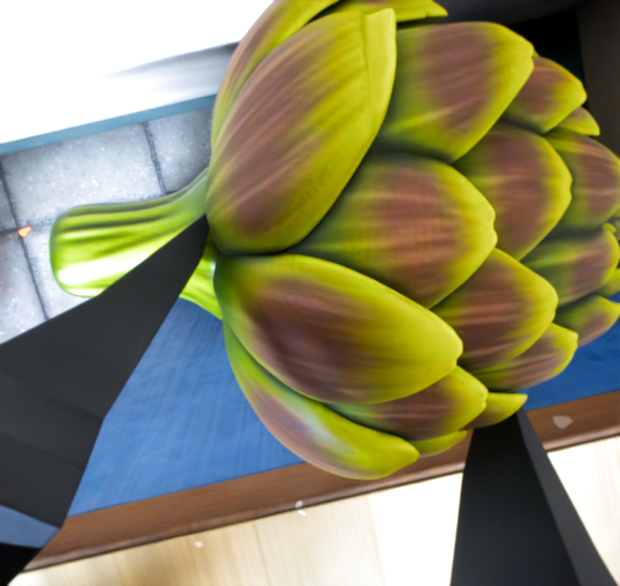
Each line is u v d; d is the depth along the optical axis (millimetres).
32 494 64
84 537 289
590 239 132
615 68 767
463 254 111
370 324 108
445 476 280
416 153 112
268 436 347
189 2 341
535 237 123
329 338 110
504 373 135
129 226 149
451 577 150
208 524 280
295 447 134
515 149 122
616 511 286
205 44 471
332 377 113
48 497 65
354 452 126
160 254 118
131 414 427
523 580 134
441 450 146
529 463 143
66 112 674
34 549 67
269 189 112
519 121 125
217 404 410
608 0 749
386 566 286
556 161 124
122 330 101
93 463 364
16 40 336
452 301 117
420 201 110
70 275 149
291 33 128
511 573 137
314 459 133
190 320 650
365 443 126
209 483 312
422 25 137
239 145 118
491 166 120
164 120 970
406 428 127
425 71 114
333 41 113
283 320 113
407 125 111
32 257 999
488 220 113
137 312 106
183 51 479
